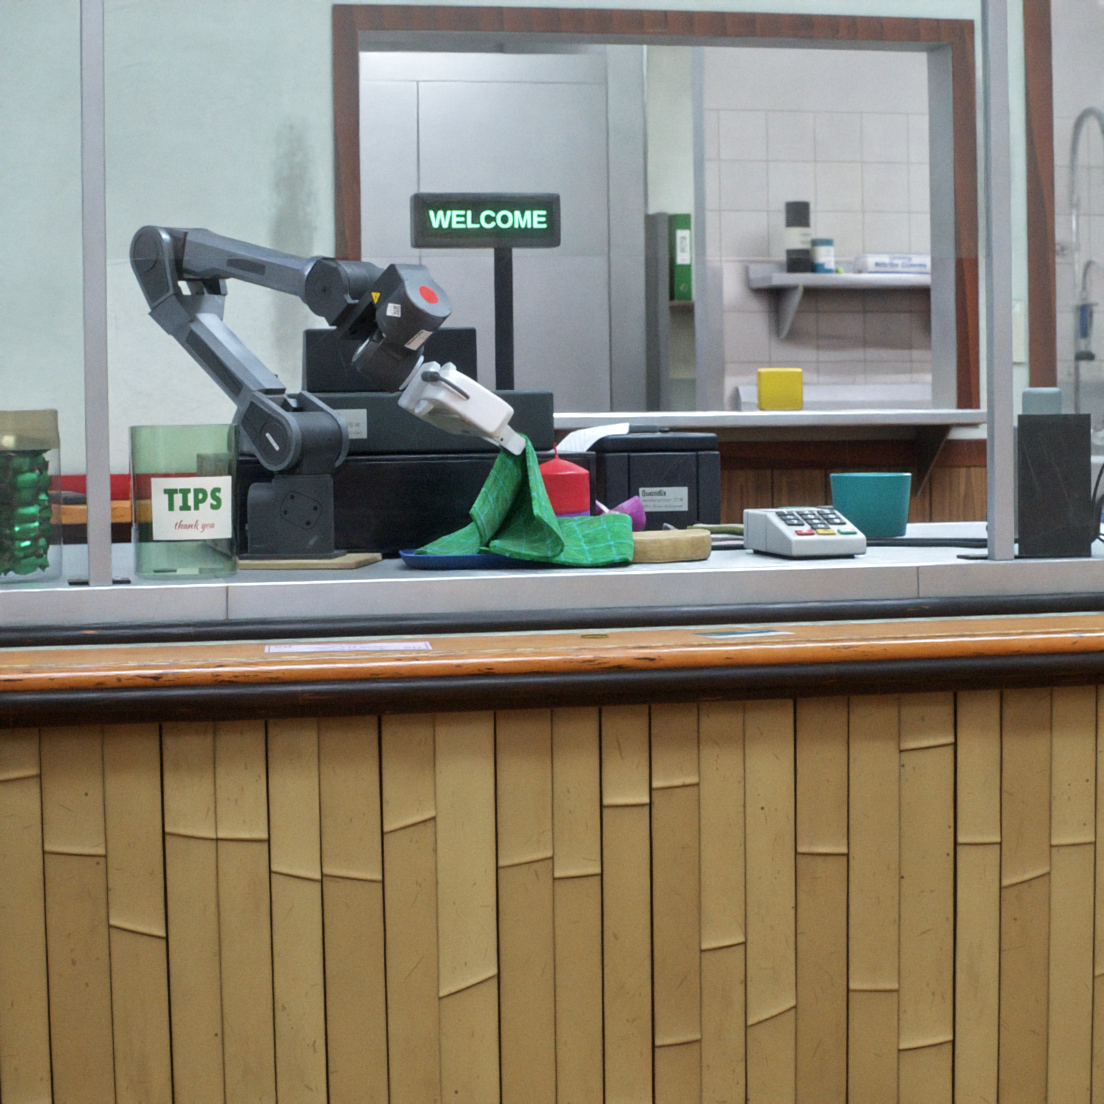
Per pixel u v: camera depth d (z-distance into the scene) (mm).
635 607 2535
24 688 2243
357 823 2353
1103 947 2523
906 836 2472
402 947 2369
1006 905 2497
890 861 2467
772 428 4654
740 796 2433
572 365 8919
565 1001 2406
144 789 2310
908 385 7907
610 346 8958
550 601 2534
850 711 2451
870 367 7892
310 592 2482
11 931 2291
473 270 8826
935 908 2481
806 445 4667
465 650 2344
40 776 2296
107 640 2414
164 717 2290
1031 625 2515
